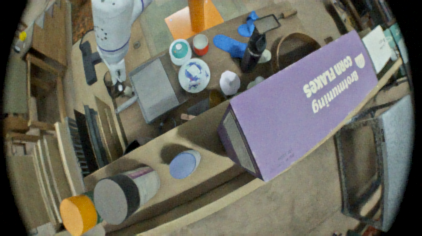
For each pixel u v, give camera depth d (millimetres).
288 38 918
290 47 918
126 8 329
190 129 445
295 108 156
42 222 837
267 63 920
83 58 439
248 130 154
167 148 440
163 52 928
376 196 1575
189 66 837
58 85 1623
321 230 1560
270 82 159
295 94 158
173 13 1819
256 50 682
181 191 429
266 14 954
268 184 1630
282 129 154
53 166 848
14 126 914
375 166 1622
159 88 904
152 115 890
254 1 1837
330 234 1549
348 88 159
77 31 1864
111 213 235
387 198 841
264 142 153
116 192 239
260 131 154
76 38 1825
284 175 1637
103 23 327
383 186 907
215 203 330
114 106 914
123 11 327
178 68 918
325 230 1558
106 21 323
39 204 888
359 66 162
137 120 891
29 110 1040
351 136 1670
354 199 1587
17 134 964
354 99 157
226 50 924
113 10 306
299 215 1589
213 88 906
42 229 1529
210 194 396
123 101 902
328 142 1666
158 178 421
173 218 340
